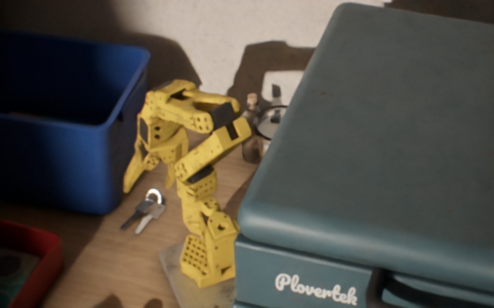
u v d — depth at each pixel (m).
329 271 1.138
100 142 1.544
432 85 1.312
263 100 1.766
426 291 1.113
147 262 1.546
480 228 1.110
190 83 1.471
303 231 1.126
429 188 1.160
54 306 1.478
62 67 1.732
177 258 1.529
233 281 1.494
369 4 1.623
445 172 1.181
